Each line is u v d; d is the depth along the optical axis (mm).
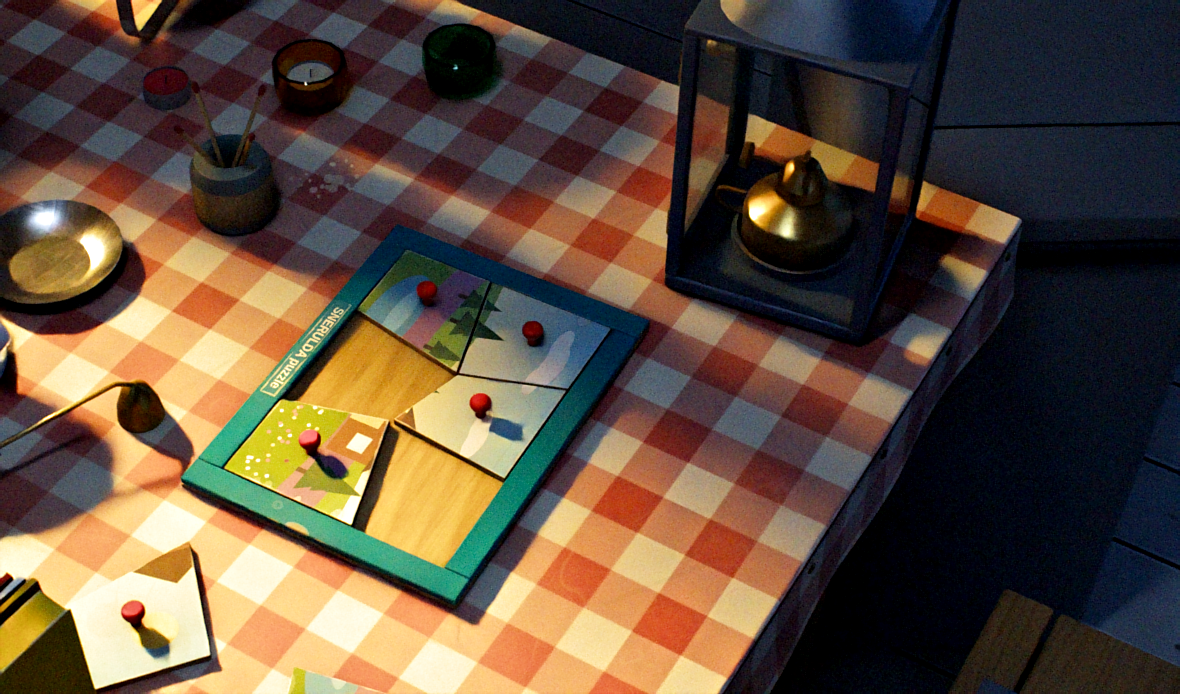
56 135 1519
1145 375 1772
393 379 1345
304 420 1310
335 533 1245
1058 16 1597
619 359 1353
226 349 1366
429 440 1303
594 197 1480
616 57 2788
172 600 1212
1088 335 1727
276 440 1297
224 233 1442
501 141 1522
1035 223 1619
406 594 1226
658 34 2831
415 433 1308
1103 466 1869
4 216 1433
